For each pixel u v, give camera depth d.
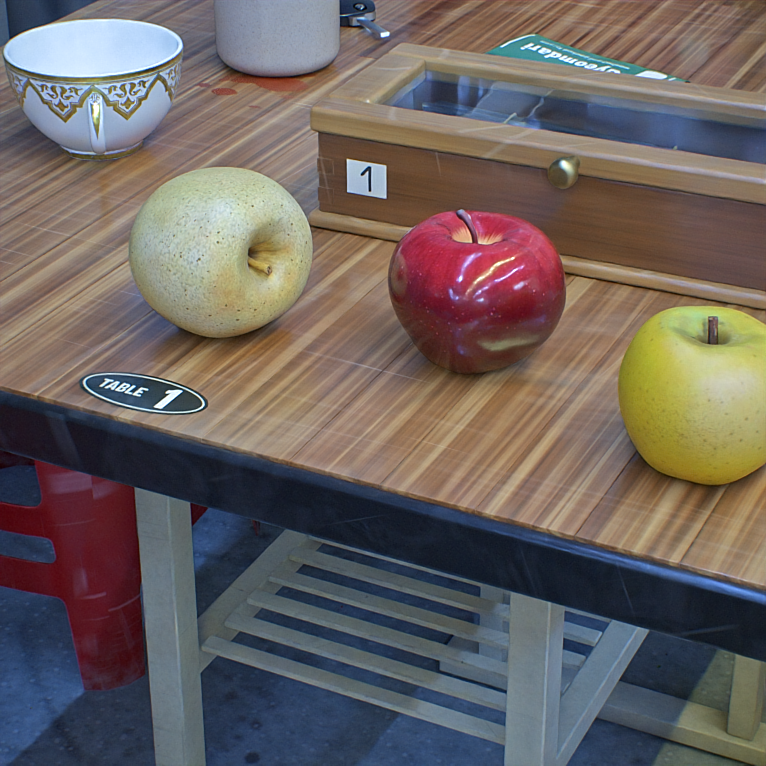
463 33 1.248
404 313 0.801
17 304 0.886
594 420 0.787
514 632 1.047
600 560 0.700
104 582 1.775
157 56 1.076
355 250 0.940
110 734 1.752
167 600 1.163
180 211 0.812
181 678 1.192
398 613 1.243
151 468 0.785
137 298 0.892
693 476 0.730
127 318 0.873
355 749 1.732
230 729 1.758
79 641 1.791
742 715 1.693
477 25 1.263
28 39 1.062
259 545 2.033
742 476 0.734
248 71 1.164
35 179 1.023
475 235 0.807
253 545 2.033
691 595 0.687
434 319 0.788
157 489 0.788
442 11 1.290
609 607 0.707
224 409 0.796
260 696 1.802
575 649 1.867
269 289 0.833
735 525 0.716
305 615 1.241
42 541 2.041
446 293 0.782
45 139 1.077
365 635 1.224
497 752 1.728
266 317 0.836
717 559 0.695
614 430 0.780
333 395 0.807
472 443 0.771
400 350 0.844
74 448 0.800
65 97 1.004
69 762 1.717
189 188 0.820
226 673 1.834
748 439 0.712
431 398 0.805
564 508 0.726
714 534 0.710
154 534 1.143
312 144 1.069
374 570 1.287
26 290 0.900
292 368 0.829
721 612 0.685
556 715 1.085
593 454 0.763
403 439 0.774
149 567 1.158
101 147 0.994
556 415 0.791
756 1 1.308
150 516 1.138
